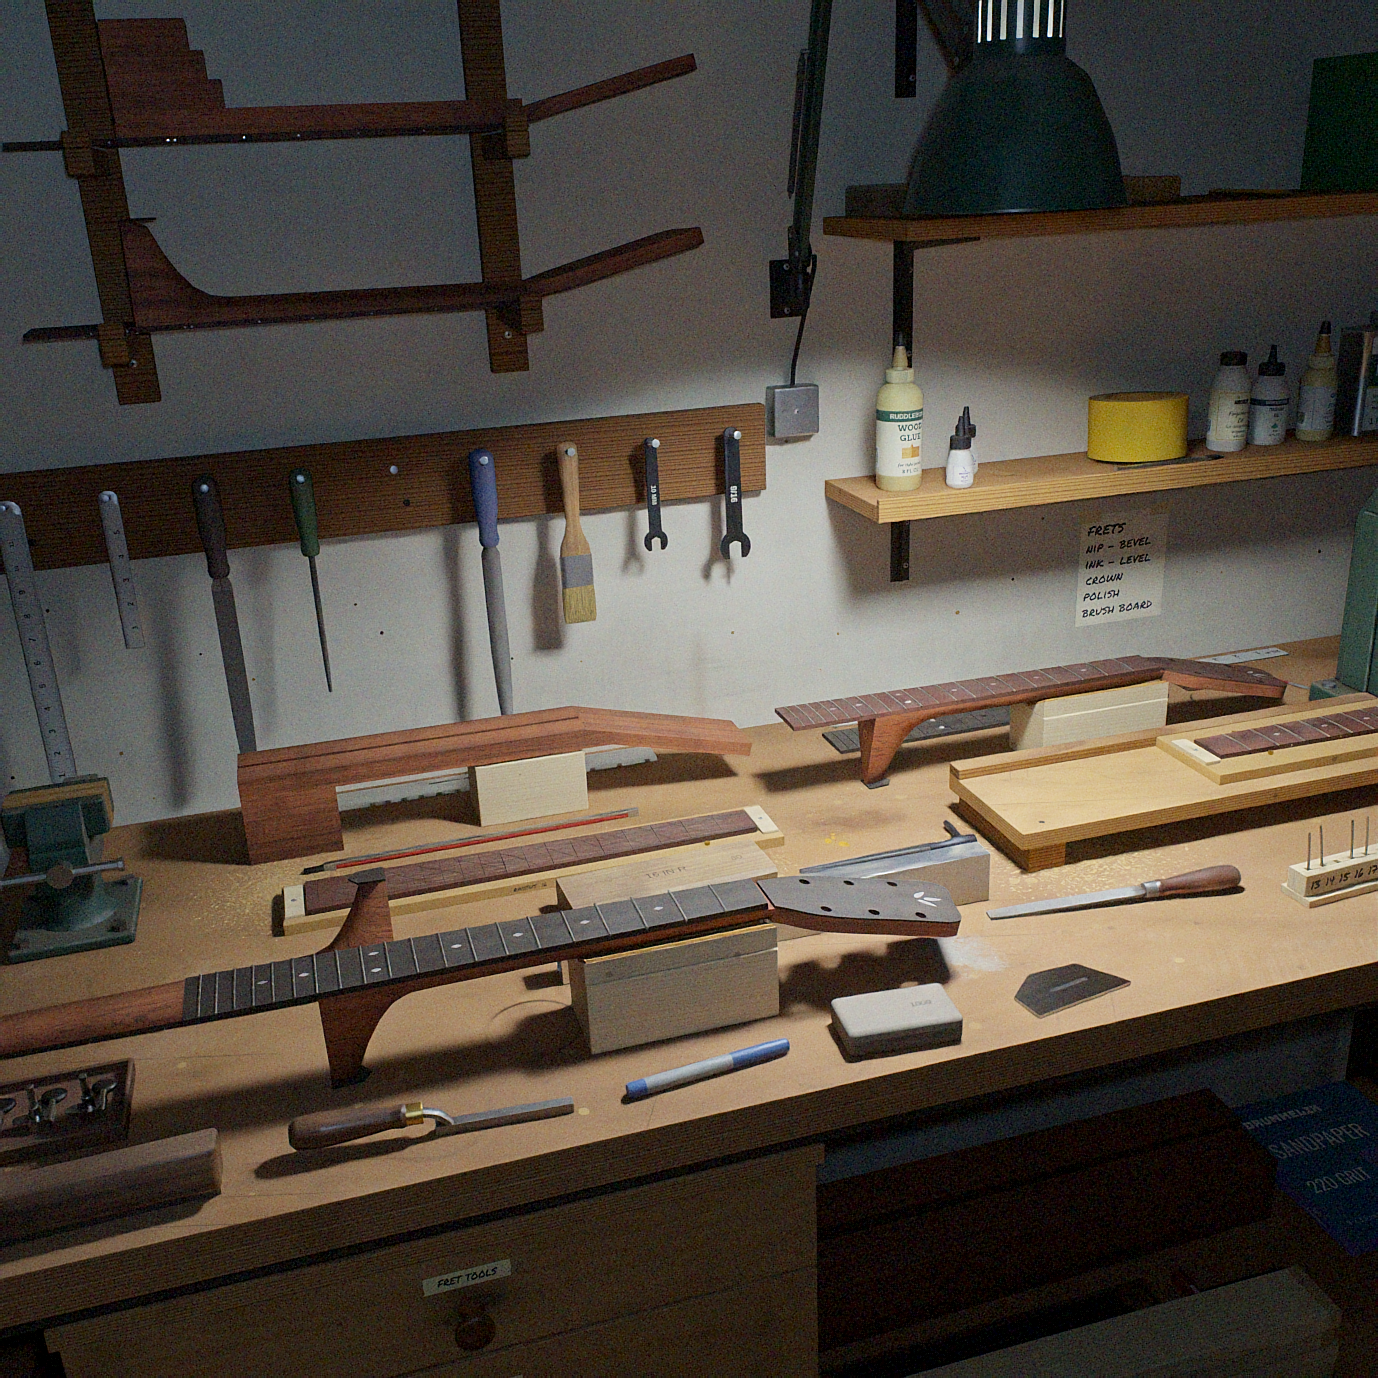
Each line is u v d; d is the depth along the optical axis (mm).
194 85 1225
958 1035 1088
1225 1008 1137
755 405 1578
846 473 1658
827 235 1556
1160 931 1230
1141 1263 1863
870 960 1206
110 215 1327
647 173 1478
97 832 1294
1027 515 1748
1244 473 1632
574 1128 1012
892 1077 1058
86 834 1289
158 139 1232
